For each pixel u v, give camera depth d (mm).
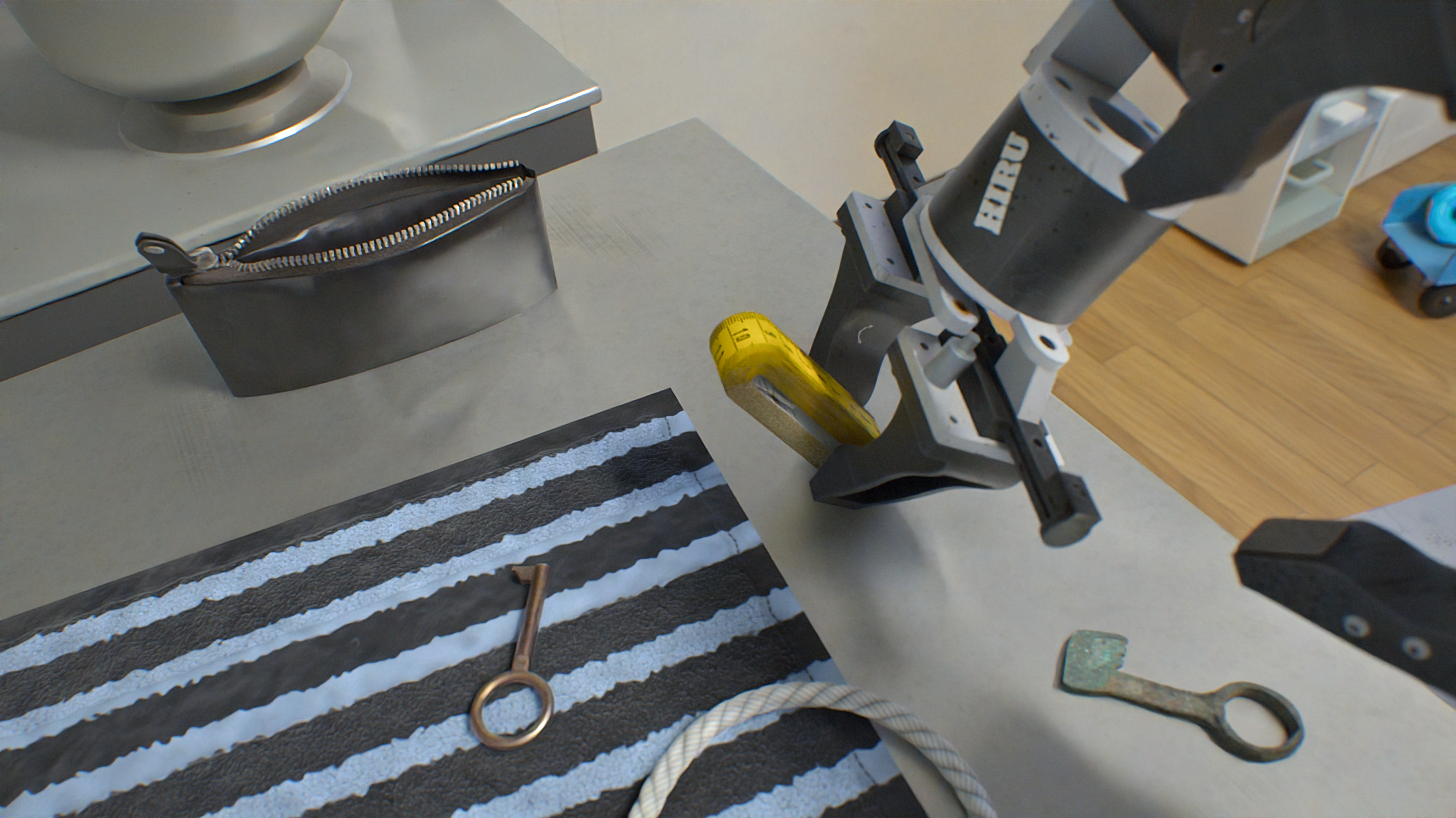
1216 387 1474
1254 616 319
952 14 1594
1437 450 1362
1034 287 278
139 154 572
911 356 296
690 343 430
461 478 381
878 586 338
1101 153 254
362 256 384
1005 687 309
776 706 300
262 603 347
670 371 419
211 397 430
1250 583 229
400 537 363
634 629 328
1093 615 324
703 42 1384
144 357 453
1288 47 176
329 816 292
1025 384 279
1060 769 289
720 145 540
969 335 280
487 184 424
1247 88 185
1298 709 297
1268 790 281
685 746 291
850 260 356
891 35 1554
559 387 418
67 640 343
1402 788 279
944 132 1749
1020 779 288
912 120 1690
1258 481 1348
